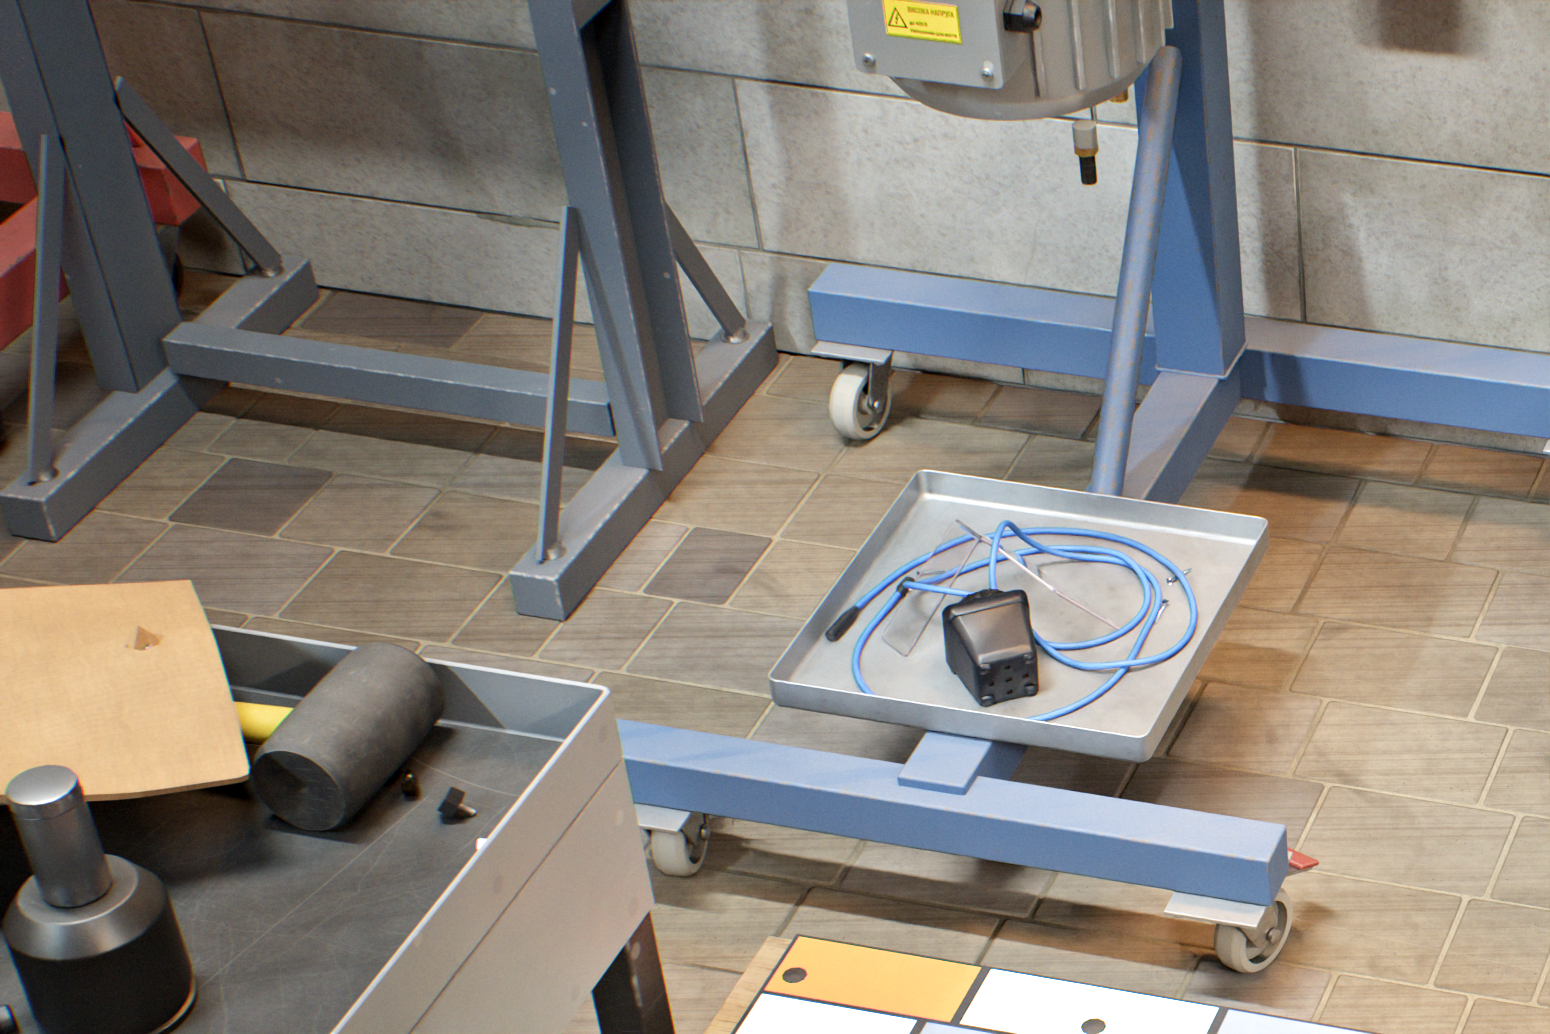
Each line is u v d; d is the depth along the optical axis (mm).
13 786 1583
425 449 3563
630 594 3352
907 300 3463
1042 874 3003
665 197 3631
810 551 3409
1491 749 3140
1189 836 2790
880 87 3477
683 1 3479
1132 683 2935
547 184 3661
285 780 1750
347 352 3521
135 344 3539
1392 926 2942
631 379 3372
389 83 3636
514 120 3623
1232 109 3386
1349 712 3188
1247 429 3583
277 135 3716
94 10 3682
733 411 3603
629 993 1897
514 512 3470
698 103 3549
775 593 3352
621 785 1831
